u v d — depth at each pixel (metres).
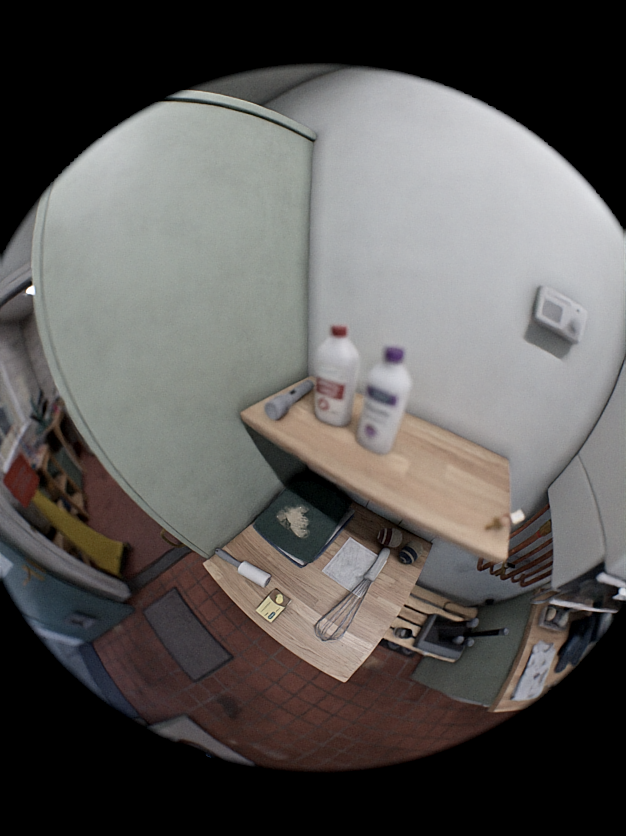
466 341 0.309
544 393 0.231
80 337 0.134
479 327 0.279
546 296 0.143
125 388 0.230
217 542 0.563
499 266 0.192
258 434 0.553
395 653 0.645
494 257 0.188
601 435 0.118
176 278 0.224
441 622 0.512
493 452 0.354
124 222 0.096
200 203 0.167
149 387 0.268
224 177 0.154
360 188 0.240
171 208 0.138
